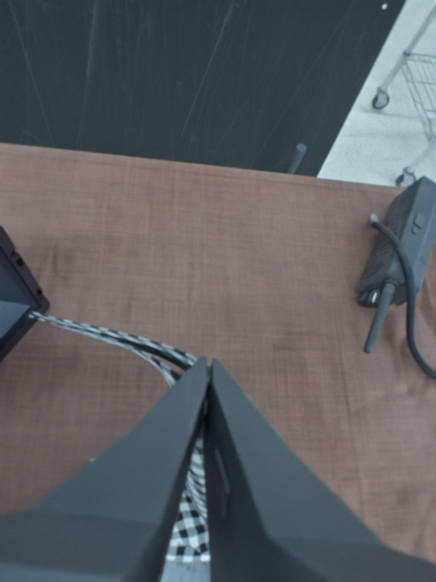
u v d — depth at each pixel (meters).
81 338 0.303
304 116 0.619
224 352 0.320
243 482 0.061
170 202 0.366
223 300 0.337
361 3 0.482
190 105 0.582
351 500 0.293
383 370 0.340
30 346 0.293
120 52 0.505
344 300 0.360
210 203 0.374
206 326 0.325
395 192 0.425
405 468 0.310
